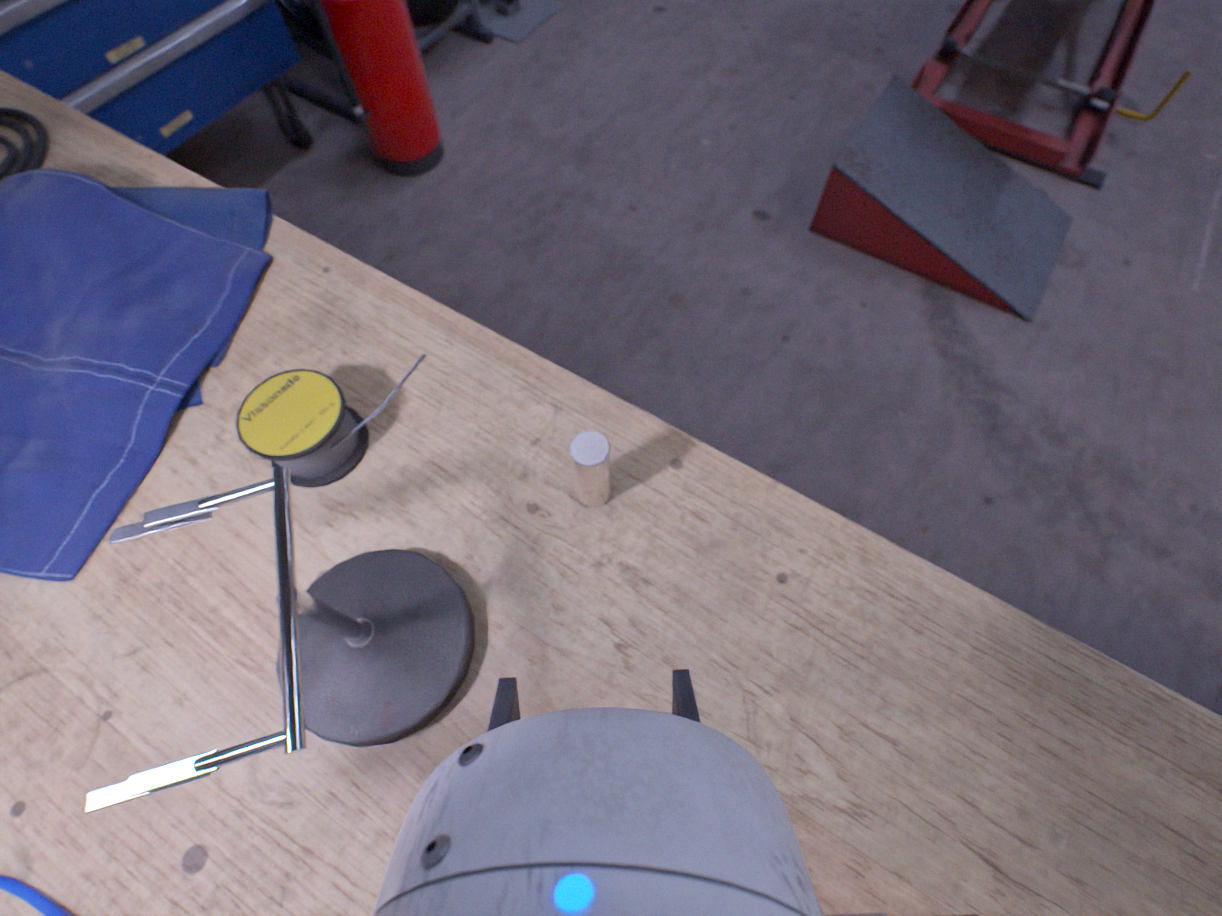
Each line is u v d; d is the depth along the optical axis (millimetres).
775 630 295
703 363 1317
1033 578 1102
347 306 387
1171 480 1193
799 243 1481
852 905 246
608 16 1931
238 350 371
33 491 318
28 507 317
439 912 83
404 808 261
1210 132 1680
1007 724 277
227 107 1370
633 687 283
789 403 1271
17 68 1038
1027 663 289
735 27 1906
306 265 403
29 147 449
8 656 289
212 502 223
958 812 261
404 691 267
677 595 303
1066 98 1747
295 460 309
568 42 1865
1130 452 1221
